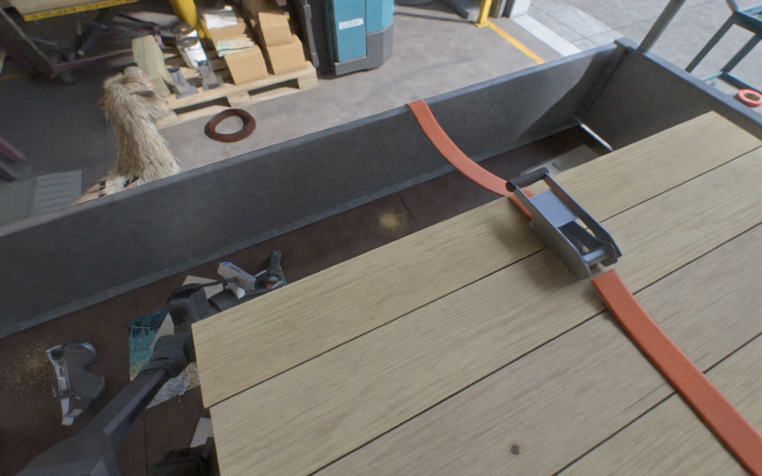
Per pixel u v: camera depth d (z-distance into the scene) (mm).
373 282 518
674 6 875
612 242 506
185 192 748
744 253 546
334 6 2099
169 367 503
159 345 551
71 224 686
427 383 437
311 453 395
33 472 331
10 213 1792
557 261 538
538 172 576
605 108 1157
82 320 843
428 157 1054
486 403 424
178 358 528
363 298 503
